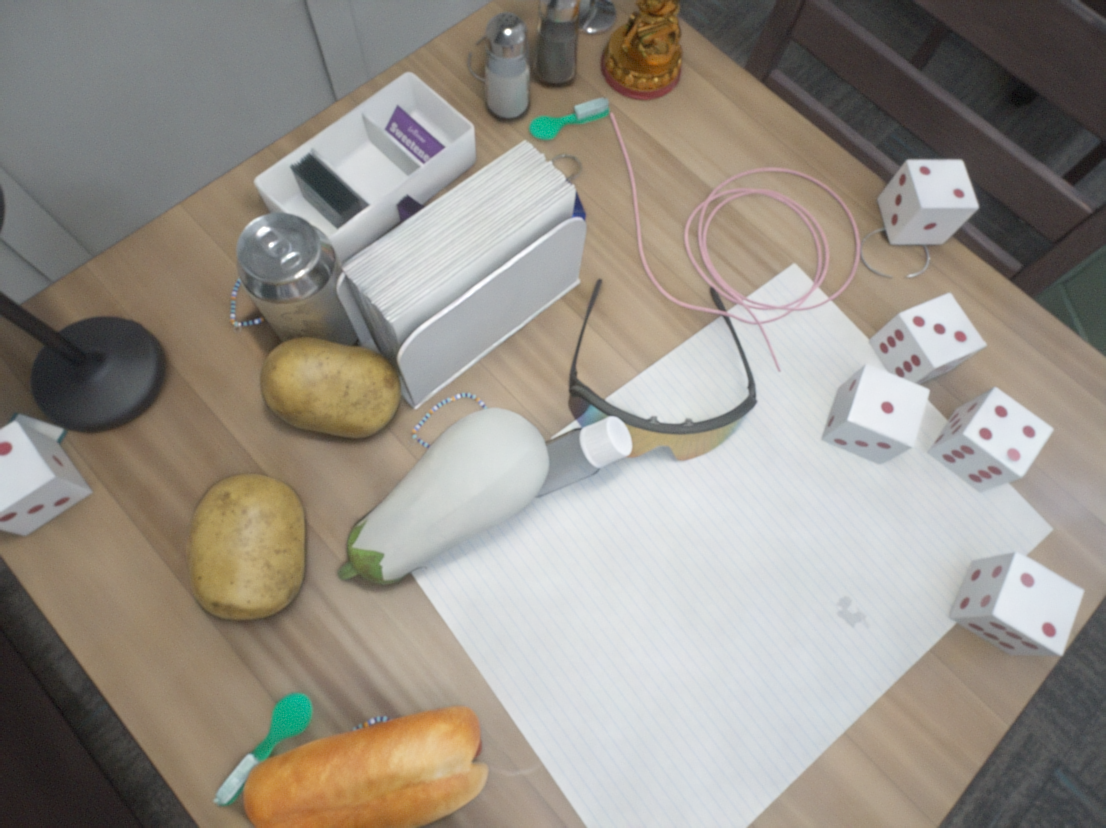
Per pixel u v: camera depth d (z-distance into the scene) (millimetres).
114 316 567
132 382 545
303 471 549
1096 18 613
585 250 630
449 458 465
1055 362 620
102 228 1048
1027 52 658
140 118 966
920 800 498
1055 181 705
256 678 498
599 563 538
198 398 563
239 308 591
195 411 559
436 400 574
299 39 1056
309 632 510
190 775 476
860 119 1660
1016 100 1697
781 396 593
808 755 503
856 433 547
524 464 468
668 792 489
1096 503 579
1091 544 568
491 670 508
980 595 518
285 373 490
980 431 538
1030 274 765
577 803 484
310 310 497
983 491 570
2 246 957
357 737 449
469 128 615
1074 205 703
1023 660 534
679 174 663
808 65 1706
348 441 559
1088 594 554
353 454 556
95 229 1040
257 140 1135
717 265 633
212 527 469
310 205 623
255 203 625
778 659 523
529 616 522
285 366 491
